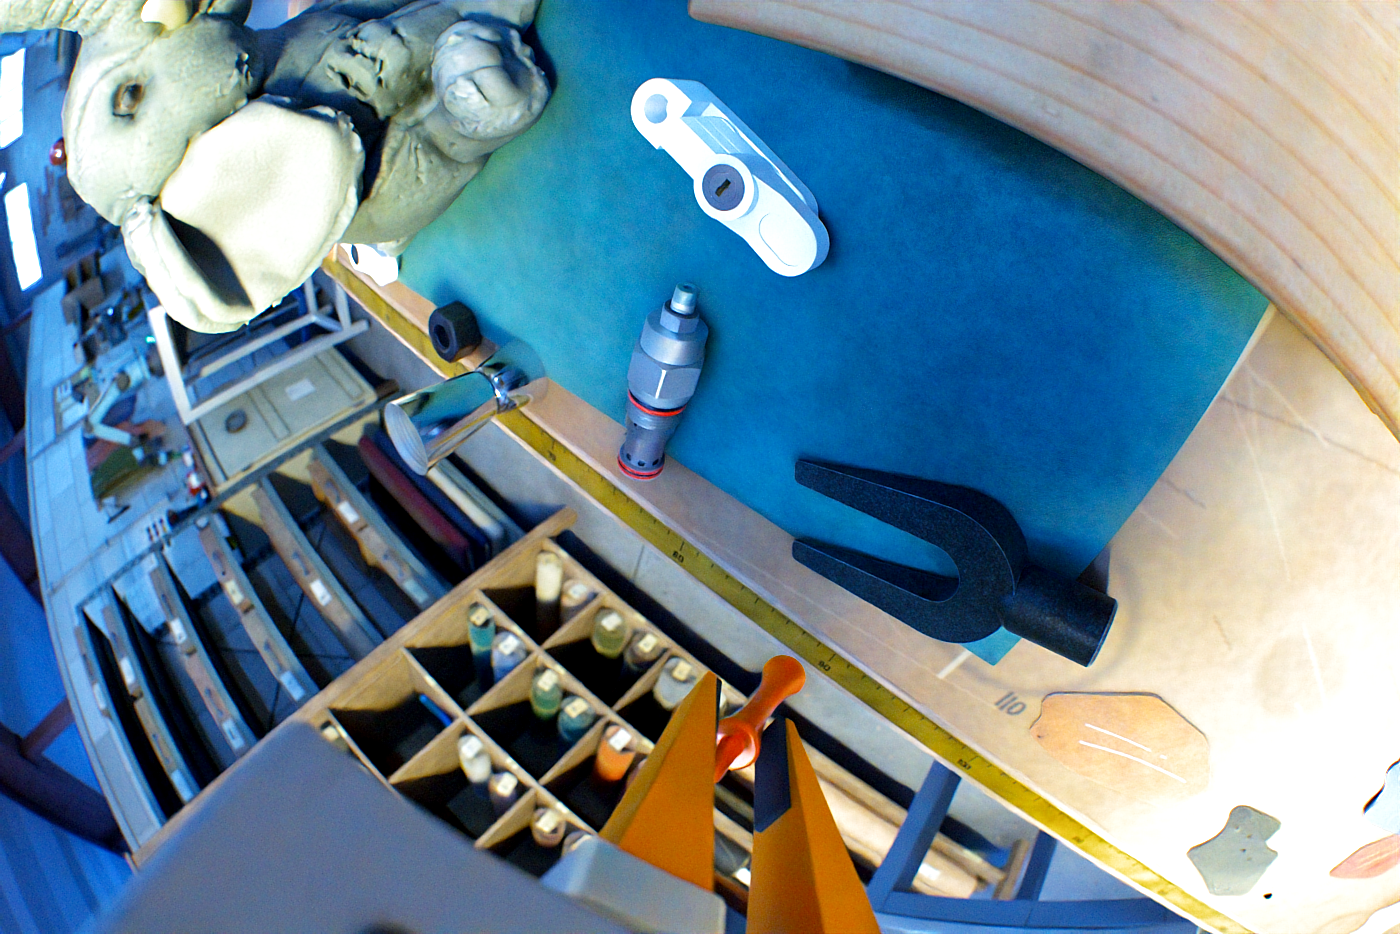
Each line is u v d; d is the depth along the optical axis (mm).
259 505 1778
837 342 216
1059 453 186
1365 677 124
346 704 1352
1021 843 1539
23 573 1928
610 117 215
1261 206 56
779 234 187
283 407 2047
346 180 174
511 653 1604
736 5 90
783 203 179
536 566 1946
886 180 174
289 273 189
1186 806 210
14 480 2266
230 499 1799
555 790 1590
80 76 58
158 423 2128
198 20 86
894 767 1726
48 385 1954
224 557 1596
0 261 2103
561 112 226
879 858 1635
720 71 181
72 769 1531
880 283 195
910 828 592
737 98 184
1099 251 145
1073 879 1513
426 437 267
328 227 183
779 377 239
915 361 202
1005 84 74
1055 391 176
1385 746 118
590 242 257
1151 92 59
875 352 209
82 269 2550
